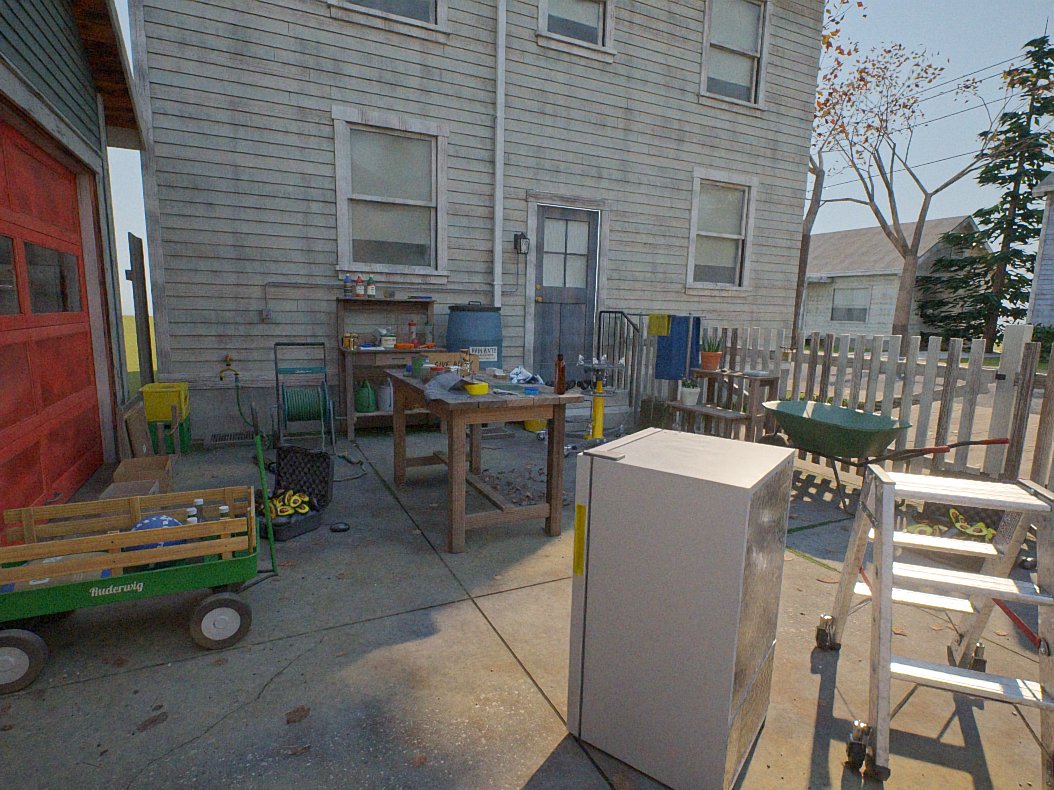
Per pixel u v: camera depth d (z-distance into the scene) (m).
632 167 6.702
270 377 5.327
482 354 5.527
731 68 7.251
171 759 1.534
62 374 3.516
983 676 1.510
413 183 5.767
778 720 1.737
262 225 5.121
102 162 4.241
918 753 1.618
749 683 1.495
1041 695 1.439
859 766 1.534
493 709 1.756
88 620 2.190
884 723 1.499
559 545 2.996
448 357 3.795
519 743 1.620
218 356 5.129
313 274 5.364
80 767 1.501
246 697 1.783
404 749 1.588
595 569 1.526
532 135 6.105
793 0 7.355
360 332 5.573
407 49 5.422
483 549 2.924
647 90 6.623
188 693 1.795
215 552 2.002
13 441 2.740
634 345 6.570
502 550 2.917
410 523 3.252
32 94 2.800
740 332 7.872
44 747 1.565
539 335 6.548
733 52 7.163
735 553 1.289
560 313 6.634
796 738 1.665
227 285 5.077
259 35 4.883
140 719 1.678
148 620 2.200
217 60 4.778
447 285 5.953
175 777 1.477
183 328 4.978
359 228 5.603
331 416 4.762
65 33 3.488
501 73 5.736
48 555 1.790
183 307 4.950
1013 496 1.566
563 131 6.252
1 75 2.446
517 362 6.447
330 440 5.087
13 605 1.770
